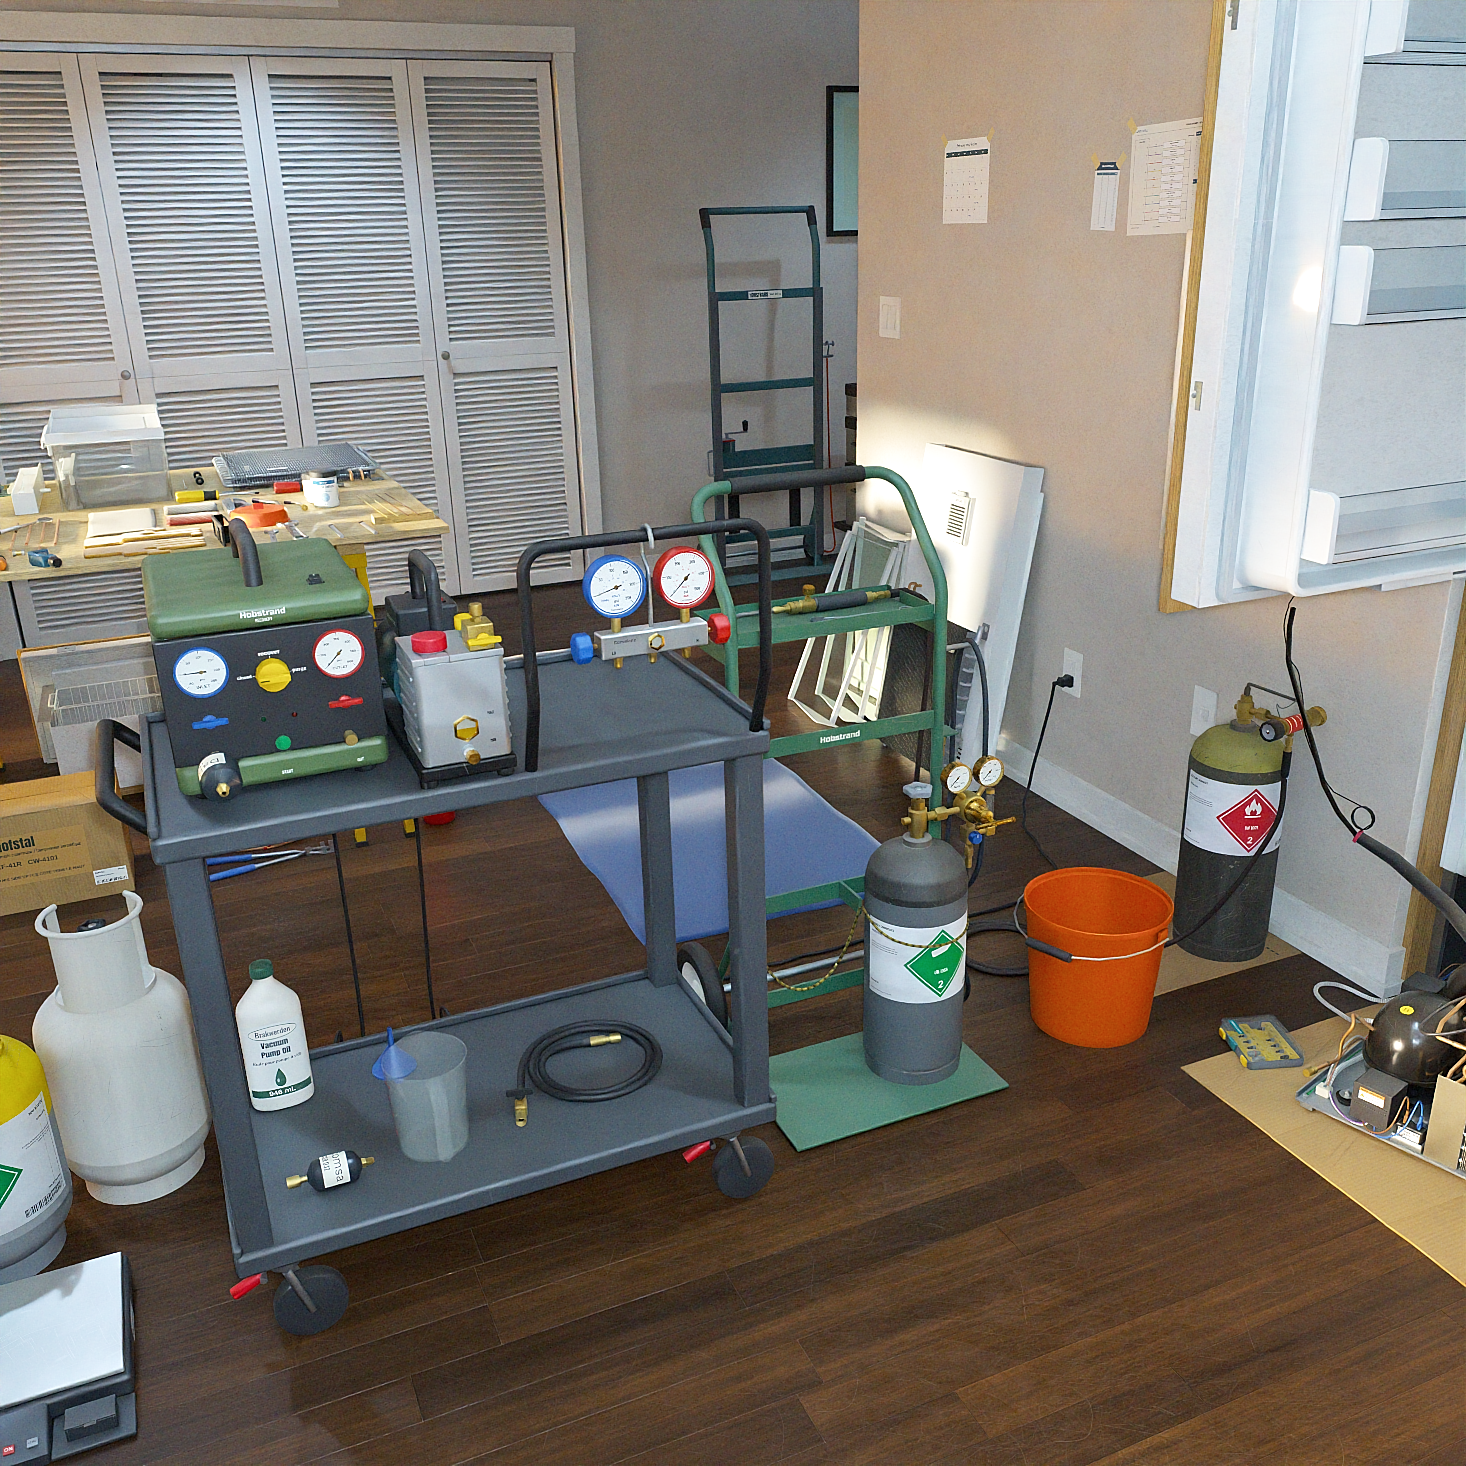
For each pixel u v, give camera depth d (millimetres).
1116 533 3161
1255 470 1923
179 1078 2131
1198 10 2667
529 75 5112
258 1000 1989
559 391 5546
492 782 1682
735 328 5731
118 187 4697
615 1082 2096
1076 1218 2075
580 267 5371
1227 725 2695
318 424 5214
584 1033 2225
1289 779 2789
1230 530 1943
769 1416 1746
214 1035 1649
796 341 5861
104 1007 2054
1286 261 1811
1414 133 1827
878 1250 2021
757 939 1934
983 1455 1683
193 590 1631
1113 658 3249
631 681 2027
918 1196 2131
